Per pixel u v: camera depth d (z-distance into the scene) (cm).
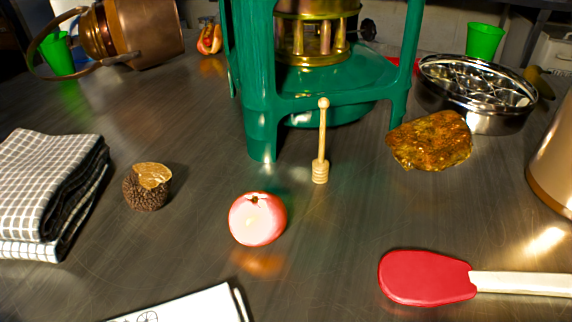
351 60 43.3
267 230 28.9
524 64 157.5
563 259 27.9
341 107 40.0
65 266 29.1
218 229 33.2
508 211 33.5
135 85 62.4
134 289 27.5
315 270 29.1
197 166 41.3
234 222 29.2
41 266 28.9
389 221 33.4
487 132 44.8
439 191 36.6
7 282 27.3
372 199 36.0
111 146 45.5
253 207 28.9
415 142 38.8
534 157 36.1
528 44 151.6
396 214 34.1
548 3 133.1
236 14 30.4
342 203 35.7
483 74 54.2
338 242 31.5
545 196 33.5
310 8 35.6
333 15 36.2
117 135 47.8
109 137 47.5
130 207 35.7
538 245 29.5
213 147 44.5
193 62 70.4
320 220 33.8
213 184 38.6
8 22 299.4
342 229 32.8
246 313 25.1
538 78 56.4
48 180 29.3
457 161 34.5
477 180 37.8
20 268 28.6
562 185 31.2
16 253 27.4
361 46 49.8
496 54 221.3
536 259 28.2
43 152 34.5
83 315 25.1
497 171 39.0
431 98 48.6
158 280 28.3
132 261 29.9
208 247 31.4
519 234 30.8
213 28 78.1
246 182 38.7
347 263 29.6
